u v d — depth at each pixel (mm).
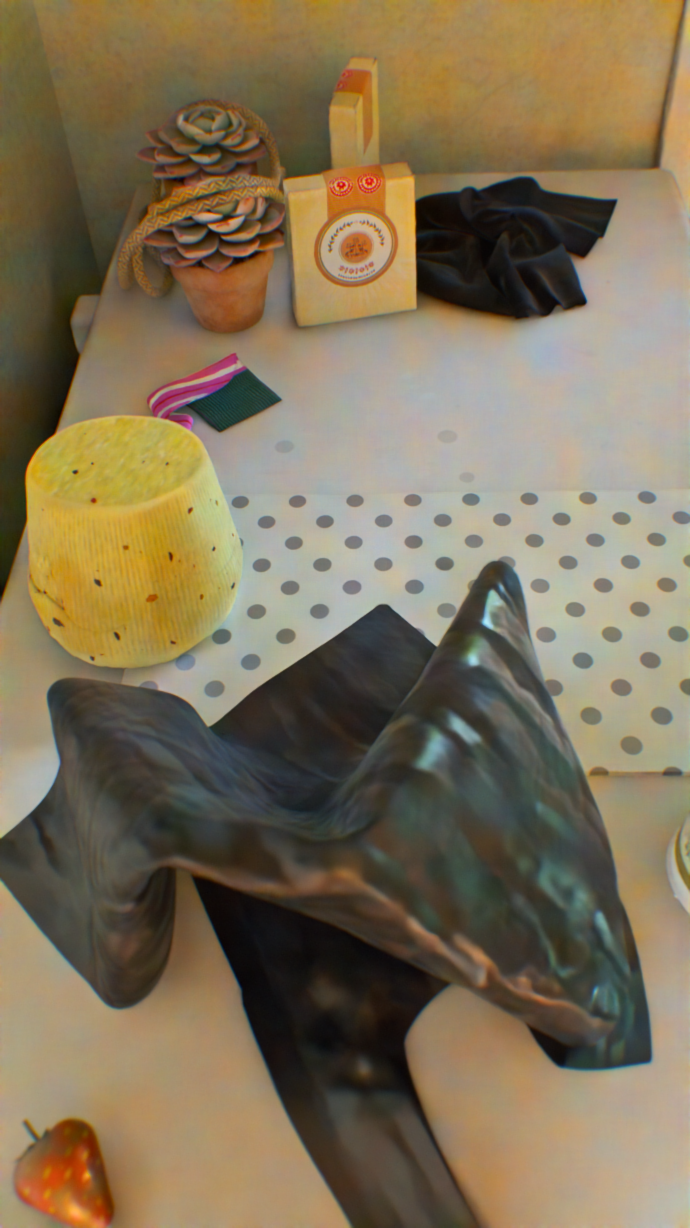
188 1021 476
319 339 818
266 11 935
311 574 650
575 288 837
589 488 696
